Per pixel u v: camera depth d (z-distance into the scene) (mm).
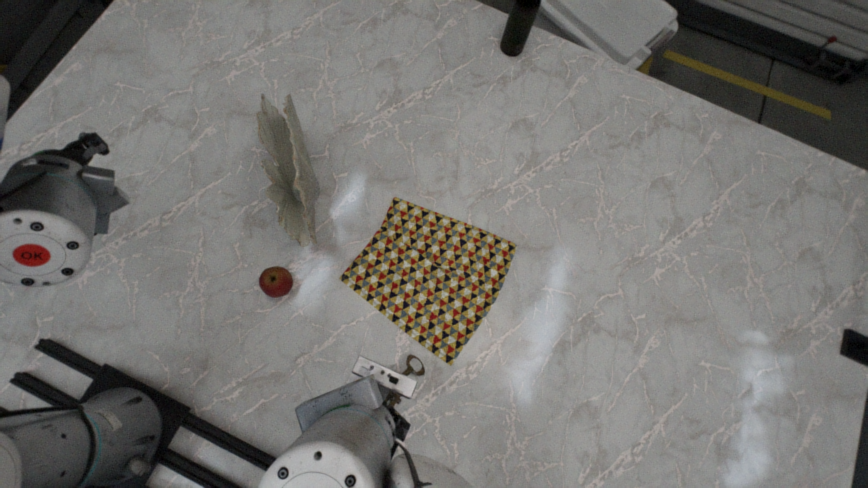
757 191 902
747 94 1862
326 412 439
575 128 916
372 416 425
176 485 695
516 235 844
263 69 909
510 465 732
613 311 815
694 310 825
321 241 817
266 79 903
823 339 825
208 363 747
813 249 874
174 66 898
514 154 891
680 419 769
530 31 977
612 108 935
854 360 812
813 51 1852
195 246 800
